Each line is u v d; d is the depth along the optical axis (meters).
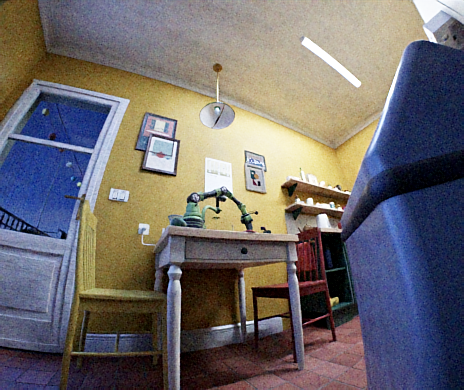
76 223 1.166
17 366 0.522
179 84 2.271
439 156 0.146
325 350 0.964
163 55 1.969
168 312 0.667
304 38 1.790
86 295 0.638
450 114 0.154
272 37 1.847
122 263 1.216
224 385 0.703
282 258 1.076
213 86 2.423
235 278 1.561
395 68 2.050
